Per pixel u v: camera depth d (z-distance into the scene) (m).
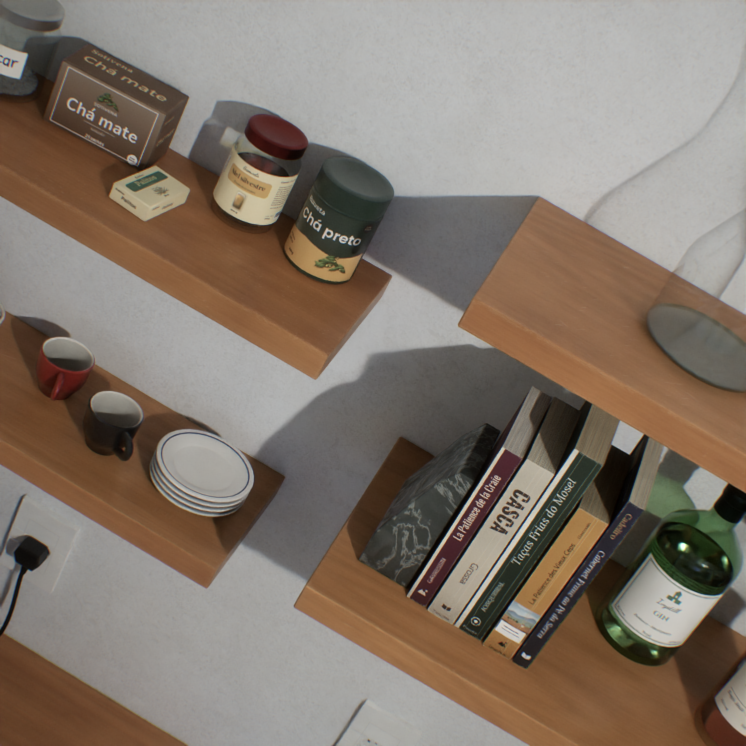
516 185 1.428
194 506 1.542
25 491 1.824
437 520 1.354
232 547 1.546
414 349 1.549
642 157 1.374
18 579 1.861
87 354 1.620
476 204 1.451
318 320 1.387
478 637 1.388
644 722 1.393
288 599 1.762
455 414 1.568
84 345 1.622
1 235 1.658
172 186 1.434
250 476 1.594
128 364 1.681
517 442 1.302
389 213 1.487
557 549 1.309
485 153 1.424
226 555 1.533
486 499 1.316
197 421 1.686
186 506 1.547
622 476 1.351
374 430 1.612
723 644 1.544
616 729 1.368
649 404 1.196
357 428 1.618
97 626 1.890
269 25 1.436
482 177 1.436
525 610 1.350
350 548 1.417
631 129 1.365
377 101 1.436
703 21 1.298
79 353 1.627
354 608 1.352
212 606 1.808
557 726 1.339
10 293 1.691
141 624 1.862
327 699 1.816
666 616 1.418
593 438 1.287
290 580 1.748
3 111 1.450
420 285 1.512
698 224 1.385
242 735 1.894
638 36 1.323
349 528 1.440
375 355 1.568
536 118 1.391
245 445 1.679
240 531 1.571
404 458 1.570
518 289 1.249
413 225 1.484
